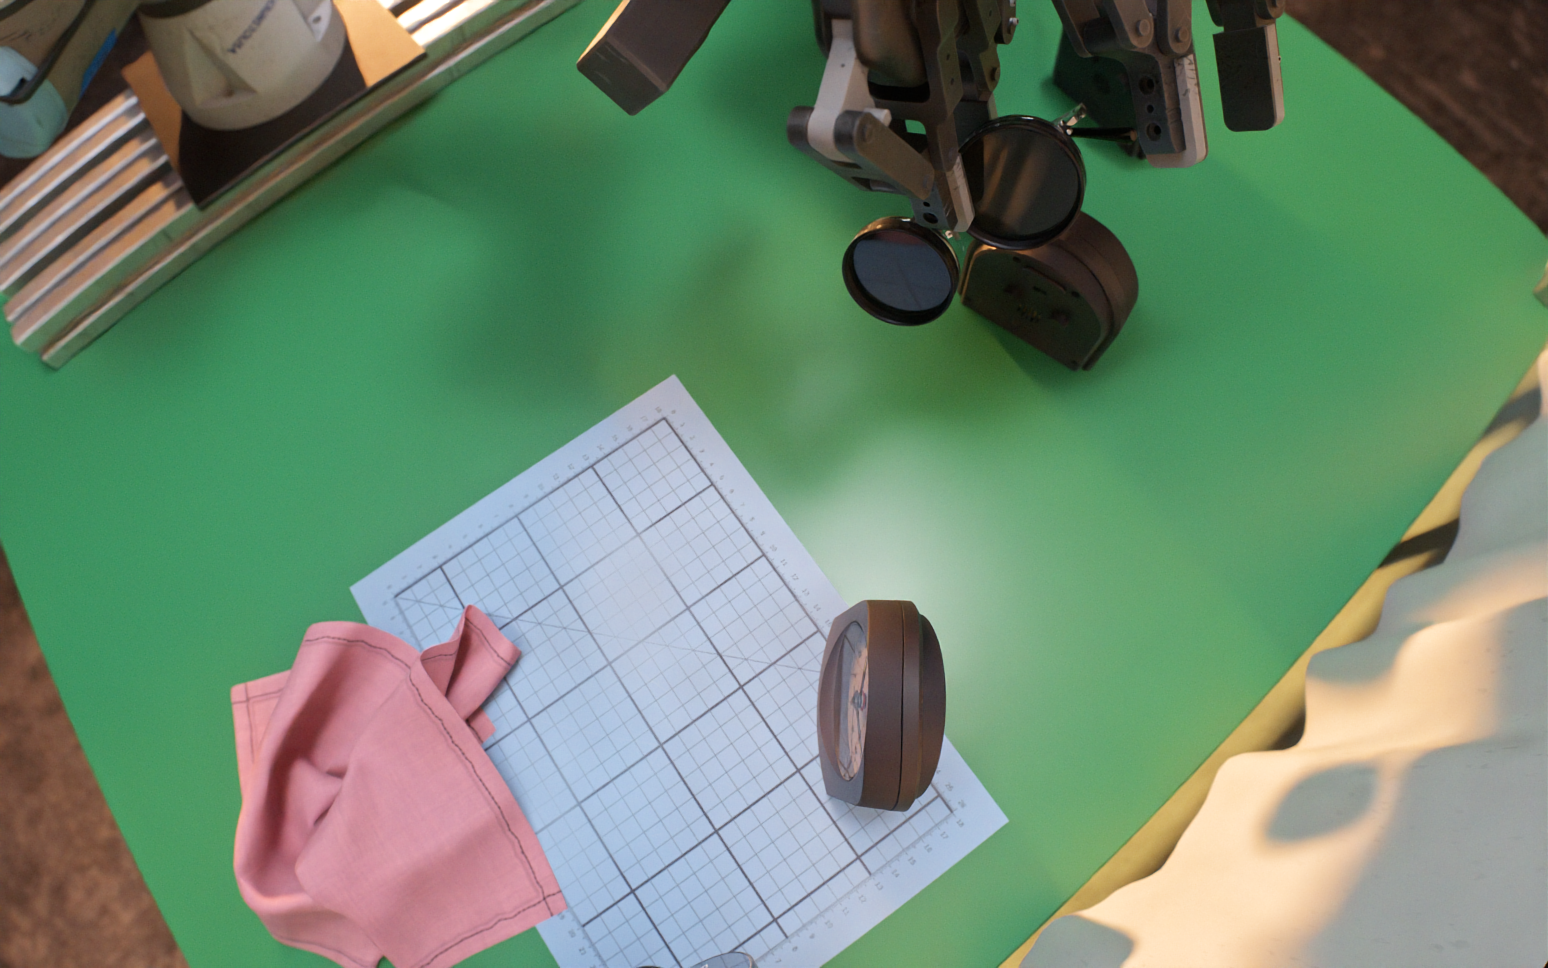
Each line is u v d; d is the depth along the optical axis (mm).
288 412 473
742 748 397
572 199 511
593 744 401
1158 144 264
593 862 383
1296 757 333
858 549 429
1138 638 406
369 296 496
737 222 499
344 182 528
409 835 359
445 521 446
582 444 453
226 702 418
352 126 523
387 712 371
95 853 1067
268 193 516
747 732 399
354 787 358
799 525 435
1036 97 521
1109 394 450
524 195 515
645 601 423
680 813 388
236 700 417
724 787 391
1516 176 1327
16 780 1104
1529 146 1350
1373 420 437
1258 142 503
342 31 507
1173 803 725
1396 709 320
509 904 377
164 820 399
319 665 382
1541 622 247
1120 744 390
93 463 470
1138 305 468
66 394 488
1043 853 376
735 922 371
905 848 378
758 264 489
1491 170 1332
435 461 458
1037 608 414
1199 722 391
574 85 543
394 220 514
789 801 388
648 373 469
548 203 511
